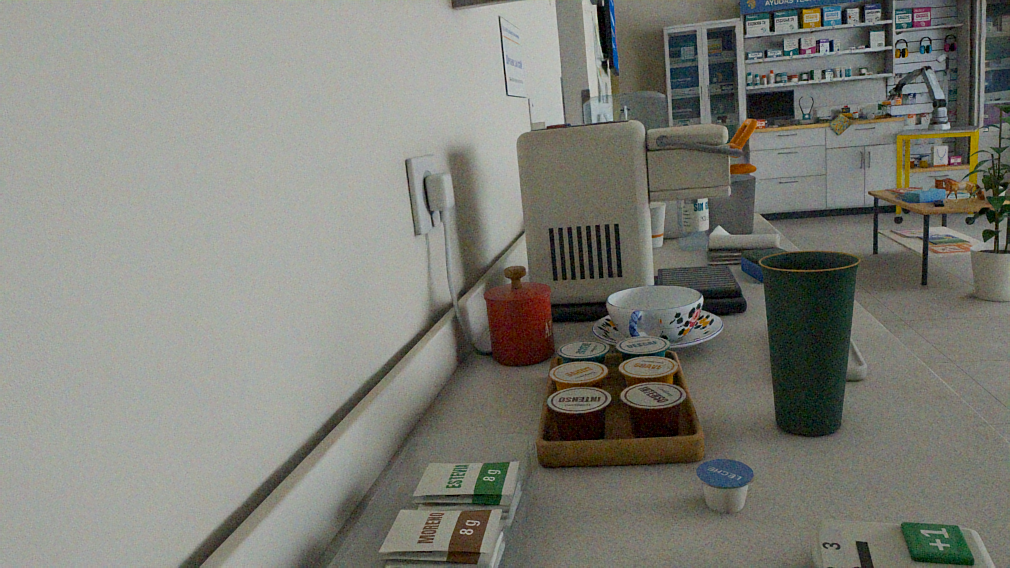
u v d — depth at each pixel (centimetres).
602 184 84.2
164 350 34.8
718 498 43.8
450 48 91.2
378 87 65.5
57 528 27.6
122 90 32.7
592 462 51.8
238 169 42.2
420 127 77.3
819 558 35.3
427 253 77.4
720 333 79.2
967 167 607.6
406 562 39.5
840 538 36.4
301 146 50.2
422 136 77.8
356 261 58.6
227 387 39.9
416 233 73.4
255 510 39.2
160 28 35.5
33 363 27.0
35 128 27.6
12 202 26.4
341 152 56.8
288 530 40.4
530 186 86.0
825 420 52.0
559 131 84.3
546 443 52.1
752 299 91.3
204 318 38.2
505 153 123.2
